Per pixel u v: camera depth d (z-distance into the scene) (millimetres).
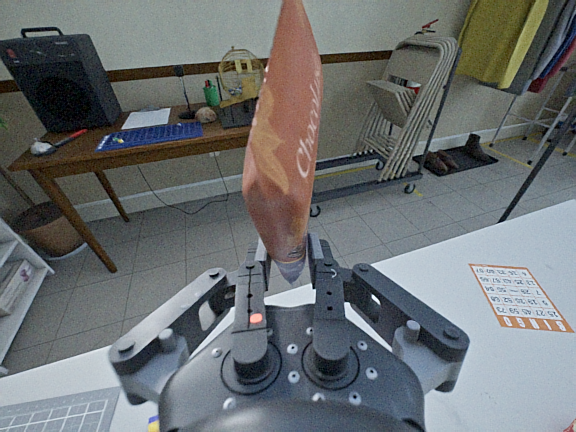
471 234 614
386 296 110
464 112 2423
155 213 1877
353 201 1953
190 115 1322
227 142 1202
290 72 69
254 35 1484
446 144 2595
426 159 2435
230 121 1240
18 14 1121
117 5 1216
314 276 147
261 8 1416
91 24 1224
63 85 1083
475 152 2466
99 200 1764
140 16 1268
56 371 389
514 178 2181
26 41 971
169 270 1459
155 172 1780
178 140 1098
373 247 1574
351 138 2167
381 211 1852
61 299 1316
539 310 455
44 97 1085
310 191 84
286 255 133
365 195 2014
